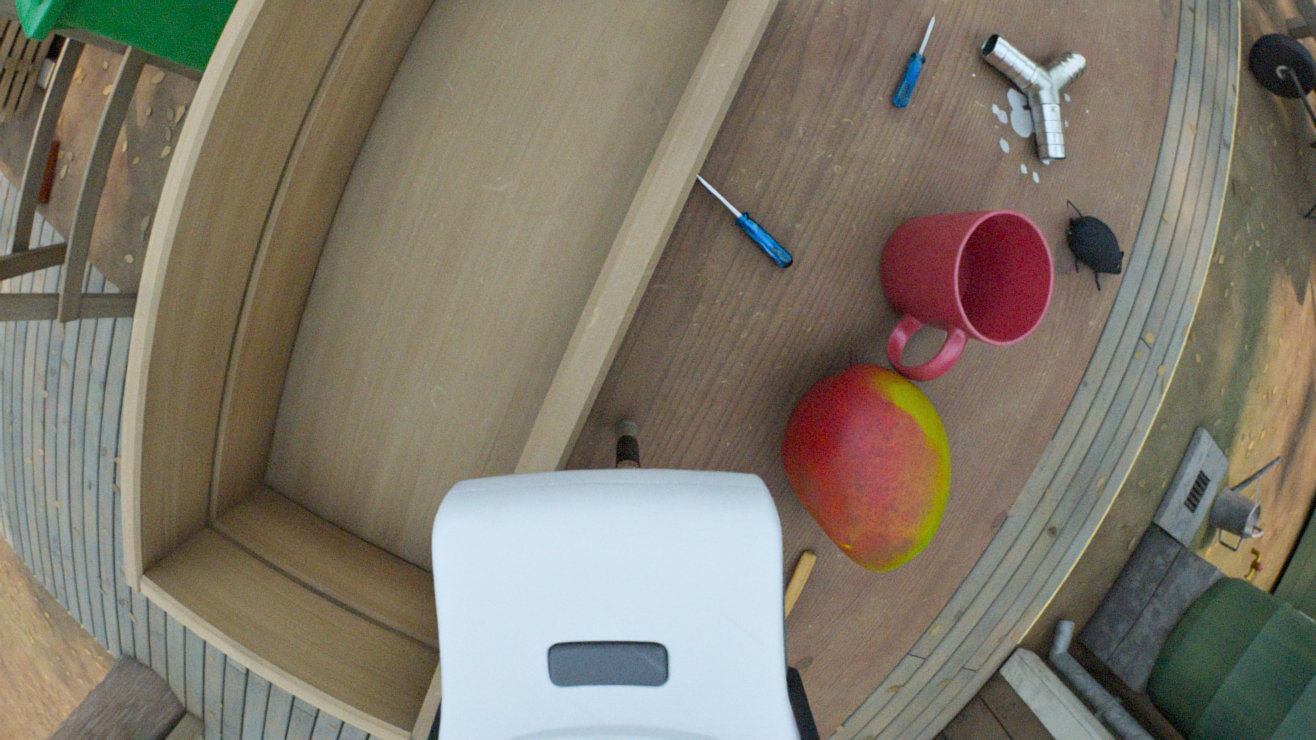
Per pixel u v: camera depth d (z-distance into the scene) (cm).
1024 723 111.9
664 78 31.2
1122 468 126.5
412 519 34.8
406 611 30.2
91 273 107.1
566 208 32.2
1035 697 113.7
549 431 18.7
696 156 17.5
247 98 18.4
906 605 41.0
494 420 33.9
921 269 30.6
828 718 42.9
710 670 8.5
